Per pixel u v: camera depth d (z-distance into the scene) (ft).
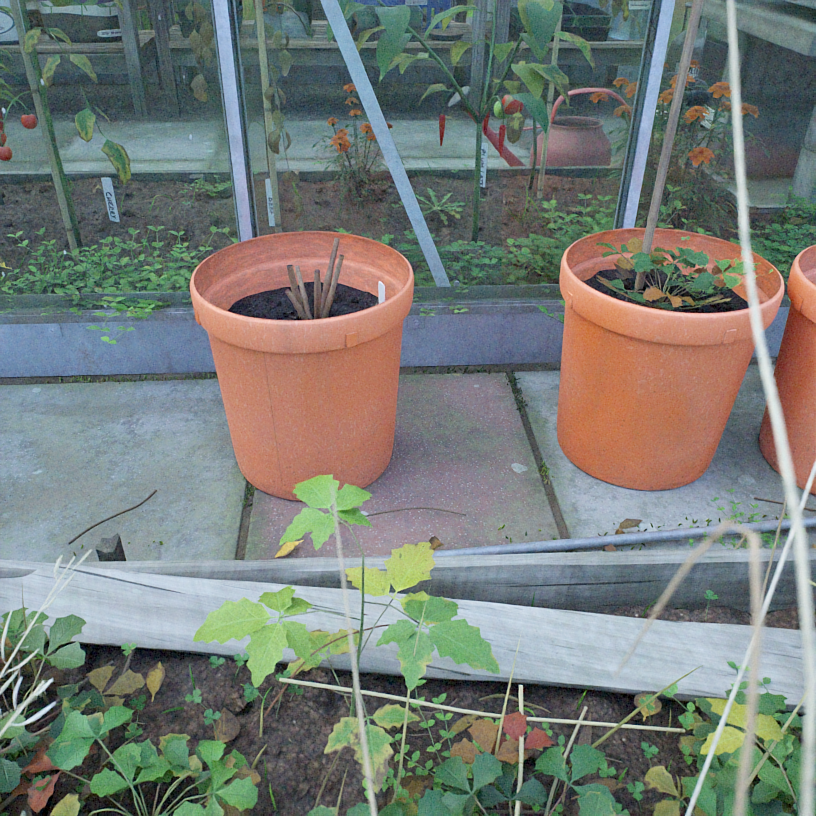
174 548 3.458
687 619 2.889
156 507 3.682
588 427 3.762
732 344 3.339
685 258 3.613
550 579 2.957
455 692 2.645
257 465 3.661
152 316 4.475
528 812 2.219
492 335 4.716
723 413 3.649
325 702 2.560
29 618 2.501
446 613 2.086
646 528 3.606
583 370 3.638
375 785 2.028
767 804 2.066
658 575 2.969
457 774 2.129
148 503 3.705
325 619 2.732
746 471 3.968
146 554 3.425
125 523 3.588
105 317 4.457
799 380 3.649
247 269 3.826
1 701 2.595
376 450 3.726
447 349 4.748
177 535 3.527
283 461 3.567
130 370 4.671
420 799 2.045
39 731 2.292
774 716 2.469
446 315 4.616
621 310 3.267
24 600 2.793
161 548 3.457
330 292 3.531
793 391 3.704
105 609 2.763
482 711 2.588
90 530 3.547
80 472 3.892
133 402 4.419
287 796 2.322
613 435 3.678
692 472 3.800
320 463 3.571
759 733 1.929
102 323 4.484
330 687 2.360
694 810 2.131
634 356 3.389
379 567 2.902
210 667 2.703
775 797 2.155
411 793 2.259
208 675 2.688
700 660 2.614
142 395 4.480
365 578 2.454
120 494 3.757
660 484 3.787
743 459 4.051
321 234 3.889
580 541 3.430
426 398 4.493
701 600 3.030
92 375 4.678
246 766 2.228
